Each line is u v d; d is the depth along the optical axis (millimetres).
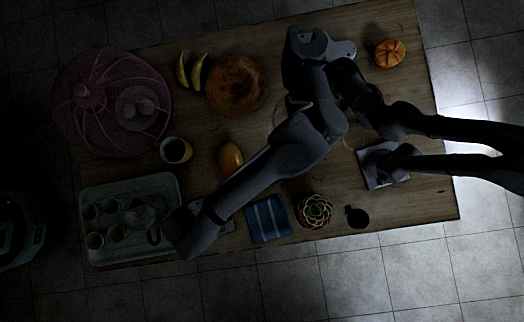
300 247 1542
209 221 317
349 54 782
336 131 348
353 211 691
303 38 798
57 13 1753
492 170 359
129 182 850
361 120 578
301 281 1532
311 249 1536
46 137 1713
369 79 821
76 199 1674
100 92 717
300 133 309
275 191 827
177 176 856
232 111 811
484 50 1513
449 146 1502
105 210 818
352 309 1500
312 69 415
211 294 1571
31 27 1764
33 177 1706
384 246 1505
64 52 1734
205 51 840
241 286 1559
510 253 1447
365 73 823
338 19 839
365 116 546
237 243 829
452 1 1543
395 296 1485
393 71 816
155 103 860
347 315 1501
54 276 1659
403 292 1482
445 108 1515
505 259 1447
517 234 1449
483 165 392
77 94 687
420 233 1491
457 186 1487
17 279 1679
